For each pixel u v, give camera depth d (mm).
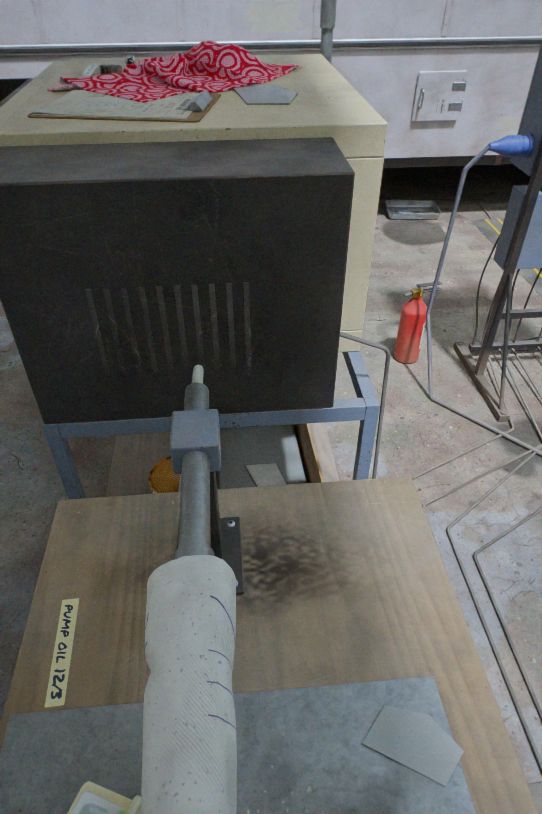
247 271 960
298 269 966
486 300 2919
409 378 2411
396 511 942
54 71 1435
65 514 939
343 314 1266
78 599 819
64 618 796
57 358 1040
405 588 831
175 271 949
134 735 679
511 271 2063
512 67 3134
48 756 662
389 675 734
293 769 651
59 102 1120
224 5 2839
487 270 3178
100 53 2914
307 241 934
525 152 1852
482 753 664
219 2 2830
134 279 952
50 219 874
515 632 1535
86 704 708
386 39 2984
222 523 914
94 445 2102
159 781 405
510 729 1349
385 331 2696
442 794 631
